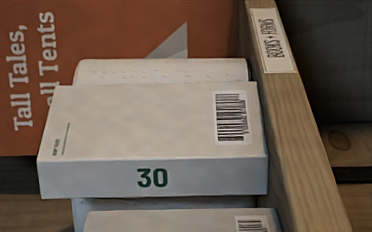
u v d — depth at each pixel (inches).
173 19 24.69
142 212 13.72
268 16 19.96
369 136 31.46
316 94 32.10
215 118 16.10
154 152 15.19
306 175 12.77
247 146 15.28
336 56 31.48
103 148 15.34
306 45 31.31
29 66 25.27
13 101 25.70
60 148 15.38
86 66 19.22
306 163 13.13
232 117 16.12
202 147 15.29
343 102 32.23
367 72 31.74
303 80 31.87
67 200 27.59
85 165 15.13
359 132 31.80
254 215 13.50
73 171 15.20
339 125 32.40
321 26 31.02
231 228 13.02
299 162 13.17
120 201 18.14
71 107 16.58
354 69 31.69
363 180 28.15
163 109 16.43
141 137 15.62
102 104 16.64
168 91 17.00
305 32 31.11
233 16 24.65
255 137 15.52
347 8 30.74
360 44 31.29
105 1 24.49
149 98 16.79
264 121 15.93
